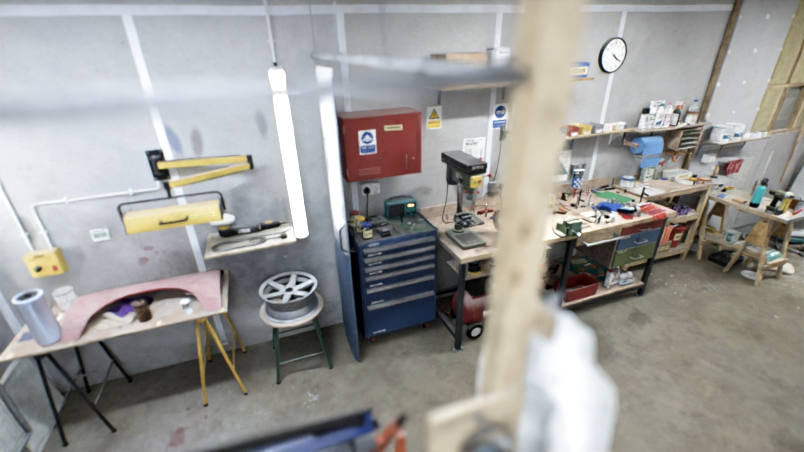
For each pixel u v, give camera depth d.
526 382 0.945
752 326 3.297
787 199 3.537
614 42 3.225
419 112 2.647
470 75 0.556
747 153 4.387
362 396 2.761
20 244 2.389
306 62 2.513
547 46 0.556
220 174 2.401
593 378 0.853
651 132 3.834
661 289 3.814
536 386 0.920
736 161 4.270
